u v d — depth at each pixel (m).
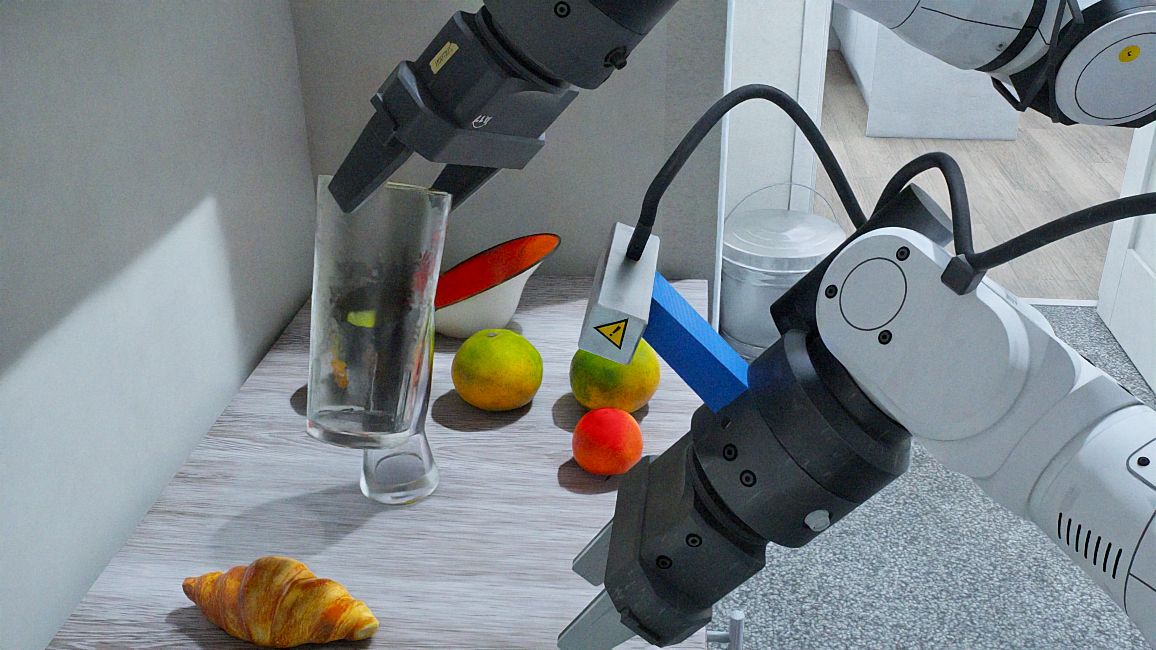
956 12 0.573
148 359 0.838
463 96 0.562
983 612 1.878
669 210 1.164
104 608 0.716
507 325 1.086
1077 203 3.681
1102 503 0.391
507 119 0.592
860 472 0.489
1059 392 0.404
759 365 0.517
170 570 0.751
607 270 0.491
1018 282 3.107
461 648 0.682
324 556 0.765
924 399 0.428
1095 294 3.031
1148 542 0.376
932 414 0.423
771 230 2.613
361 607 0.687
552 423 0.921
